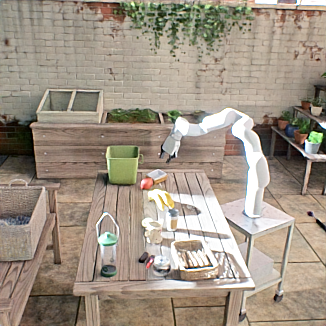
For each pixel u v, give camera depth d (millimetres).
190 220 2142
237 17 4553
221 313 2505
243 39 4698
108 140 4249
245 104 5007
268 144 5248
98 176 2656
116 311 2491
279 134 4770
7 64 4582
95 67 4680
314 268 2982
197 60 4748
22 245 2309
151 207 2267
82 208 3743
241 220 2336
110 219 2122
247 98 4982
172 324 2404
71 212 3663
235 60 4783
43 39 4512
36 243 2352
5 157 4914
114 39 4574
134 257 1804
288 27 4688
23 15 4395
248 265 2278
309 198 4115
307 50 4809
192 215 2194
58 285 2703
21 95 4732
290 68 4879
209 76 4835
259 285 2438
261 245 3252
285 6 4556
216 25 4586
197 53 4713
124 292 1599
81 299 2582
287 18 4644
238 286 1640
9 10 4365
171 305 2558
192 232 2027
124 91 4816
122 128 4179
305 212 3821
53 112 4181
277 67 4862
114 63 4678
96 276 1671
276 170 4815
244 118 2267
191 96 4910
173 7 4412
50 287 2681
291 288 2756
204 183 2606
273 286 2770
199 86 4868
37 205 2354
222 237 1992
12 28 4438
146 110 4831
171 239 1959
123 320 2421
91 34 4534
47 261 2951
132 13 4433
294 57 4829
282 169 4853
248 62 4807
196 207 2285
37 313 2451
